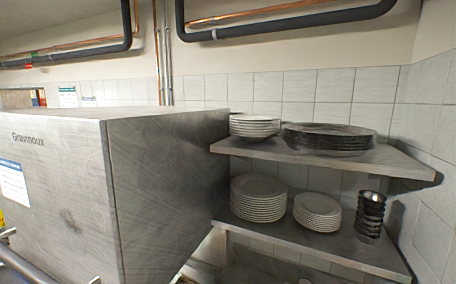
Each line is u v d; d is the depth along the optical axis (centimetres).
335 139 58.2
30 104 240.8
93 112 59.3
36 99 267.1
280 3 87.1
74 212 48.6
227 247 119.5
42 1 116.3
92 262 49.4
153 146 52.1
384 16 73.6
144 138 49.0
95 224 45.6
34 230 60.9
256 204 76.0
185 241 70.4
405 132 72.0
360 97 81.0
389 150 69.5
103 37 128.0
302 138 63.6
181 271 123.3
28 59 160.3
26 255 67.6
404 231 66.9
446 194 48.5
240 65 99.6
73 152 44.0
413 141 65.9
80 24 143.3
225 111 93.8
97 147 40.0
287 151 66.7
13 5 121.7
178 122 61.1
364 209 66.3
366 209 65.3
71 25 147.6
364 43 77.5
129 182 45.9
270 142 80.7
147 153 50.3
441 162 51.3
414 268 59.1
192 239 74.9
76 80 157.0
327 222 71.2
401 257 67.1
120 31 128.7
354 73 80.4
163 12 108.8
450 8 53.4
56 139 46.0
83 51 130.6
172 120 58.4
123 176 44.3
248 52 96.8
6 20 145.5
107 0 114.3
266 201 74.9
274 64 92.8
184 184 66.9
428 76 60.6
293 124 85.1
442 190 50.0
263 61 94.6
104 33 135.0
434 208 52.4
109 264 46.2
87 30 141.4
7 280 108.0
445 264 46.9
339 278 96.6
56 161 47.8
